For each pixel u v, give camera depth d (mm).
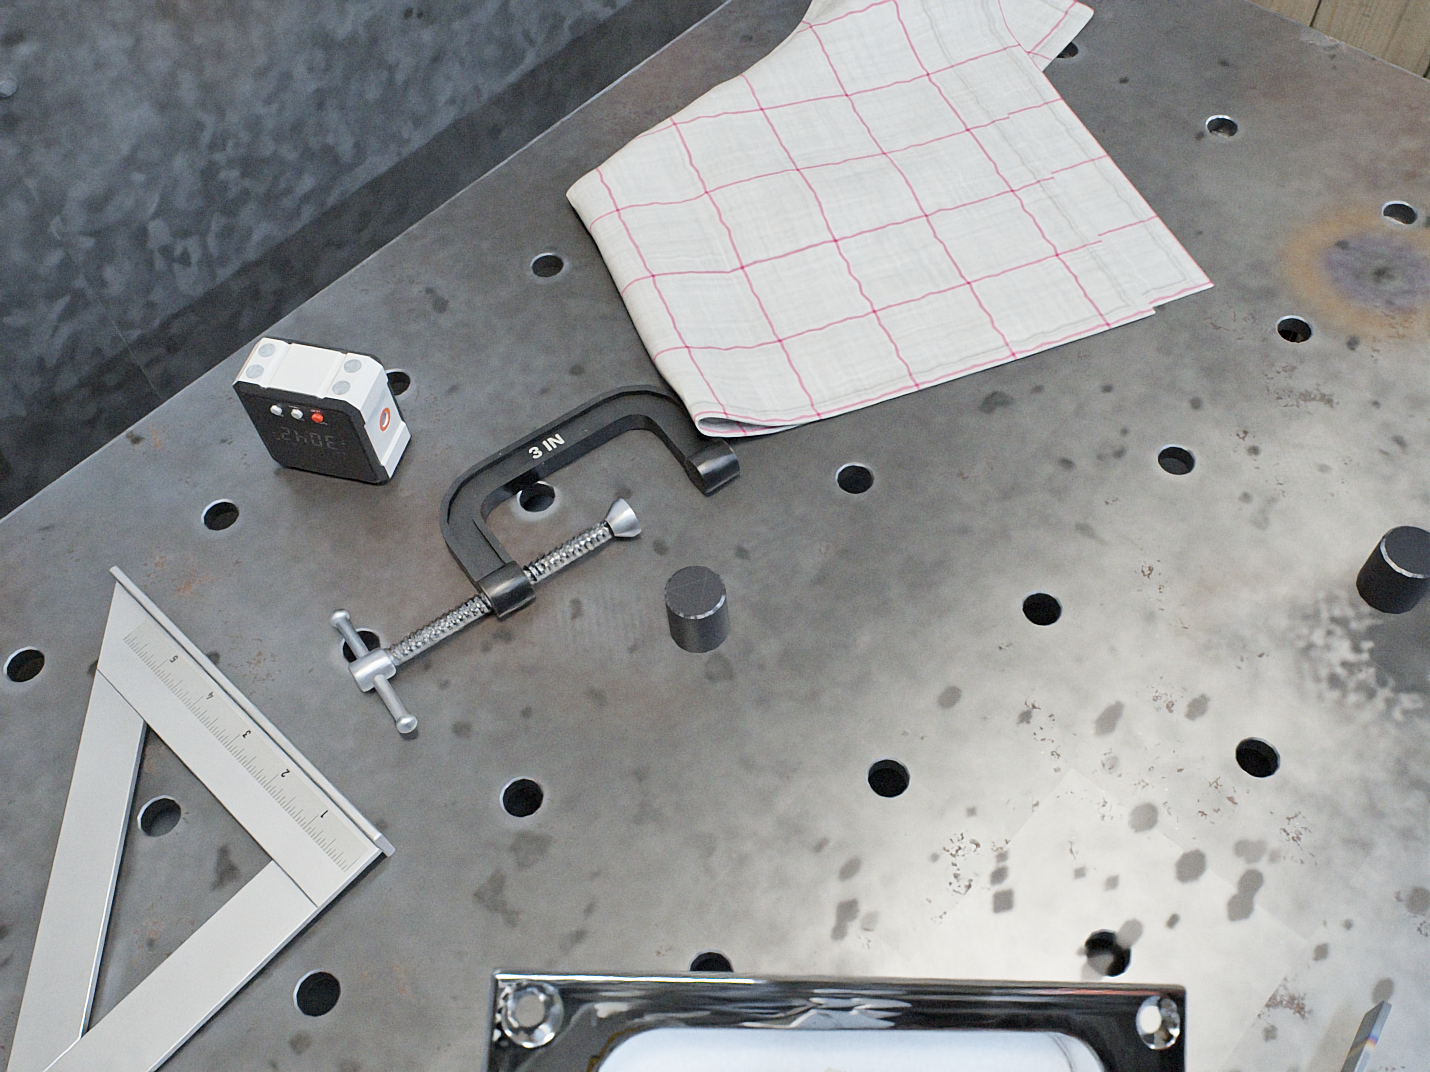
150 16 651
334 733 550
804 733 541
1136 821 514
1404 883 497
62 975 494
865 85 743
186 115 697
